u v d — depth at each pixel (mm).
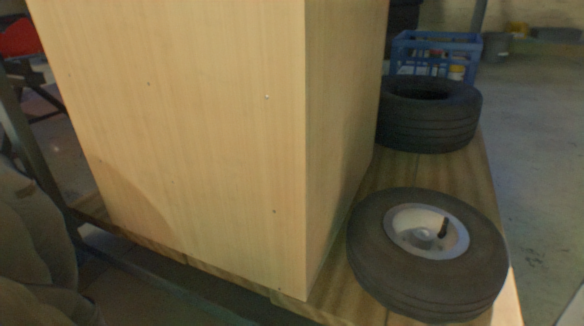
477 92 962
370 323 475
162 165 515
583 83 2057
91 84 502
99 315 349
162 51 401
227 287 711
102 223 724
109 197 655
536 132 1386
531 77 2220
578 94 1851
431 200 601
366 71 630
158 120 467
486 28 3066
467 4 3046
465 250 489
